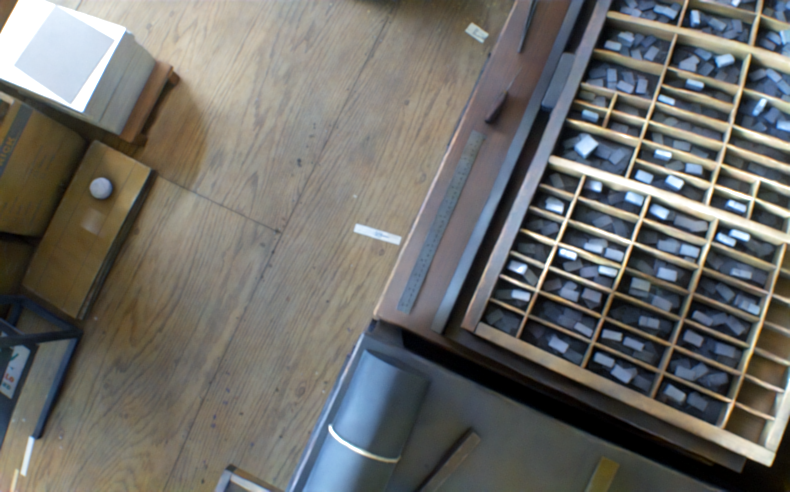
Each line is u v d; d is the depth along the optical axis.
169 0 1.686
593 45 0.673
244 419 1.528
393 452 0.461
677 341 0.563
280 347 1.554
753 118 0.596
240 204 1.604
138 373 1.542
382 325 0.720
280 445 1.520
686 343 0.562
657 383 0.546
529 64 0.740
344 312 1.567
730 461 0.522
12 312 1.535
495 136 0.727
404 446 0.512
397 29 1.673
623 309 0.597
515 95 0.734
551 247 0.650
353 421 0.458
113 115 1.473
